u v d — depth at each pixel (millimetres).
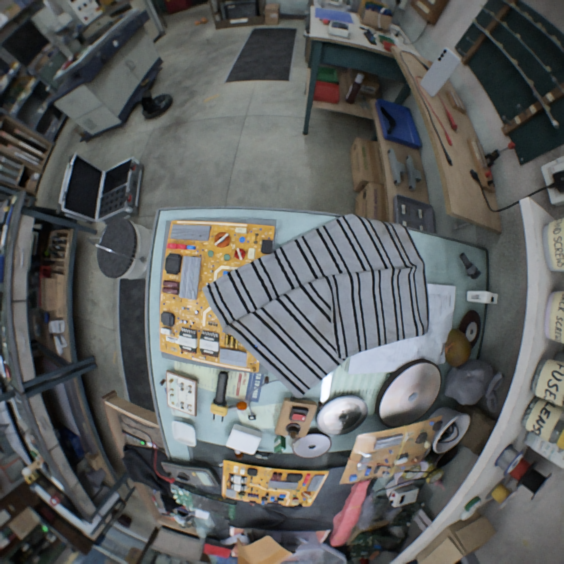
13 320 440
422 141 672
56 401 831
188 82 1252
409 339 384
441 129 345
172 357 374
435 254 403
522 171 227
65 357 890
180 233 370
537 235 136
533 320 135
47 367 845
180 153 1215
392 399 359
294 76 1256
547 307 129
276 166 1213
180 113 1232
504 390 257
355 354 375
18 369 407
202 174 1208
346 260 388
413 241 391
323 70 933
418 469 317
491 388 235
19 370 419
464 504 117
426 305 385
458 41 216
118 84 856
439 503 252
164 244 383
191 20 1344
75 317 1160
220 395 352
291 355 380
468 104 331
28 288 797
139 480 403
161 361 389
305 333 382
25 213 487
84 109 777
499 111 226
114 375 1147
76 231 957
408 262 389
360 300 385
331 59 571
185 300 375
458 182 338
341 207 1205
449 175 339
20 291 503
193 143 1218
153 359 389
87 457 751
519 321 266
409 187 696
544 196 180
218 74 1256
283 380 375
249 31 1305
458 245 405
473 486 119
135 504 1055
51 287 791
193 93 1244
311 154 1218
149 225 1193
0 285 392
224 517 345
